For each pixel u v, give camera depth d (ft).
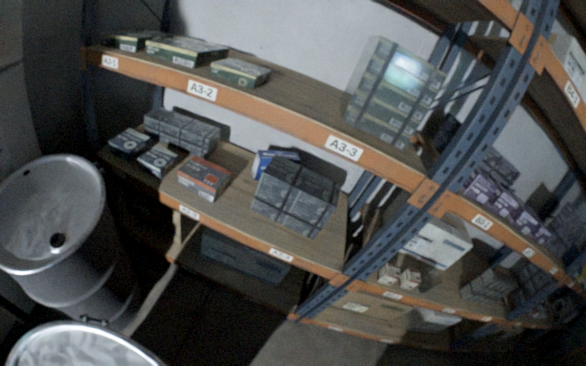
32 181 1.518
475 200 1.615
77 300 1.497
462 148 1.345
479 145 1.285
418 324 3.417
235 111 1.698
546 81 1.043
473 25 1.821
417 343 3.384
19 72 1.116
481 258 3.599
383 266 2.556
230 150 3.617
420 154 3.078
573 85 0.648
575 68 0.650
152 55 1.738
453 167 1.445
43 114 2.851
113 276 2.029
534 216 1.693
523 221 1.579
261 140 3.706
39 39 1.983
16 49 0.944
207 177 2.648
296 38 2.676
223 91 1.633
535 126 2.086
